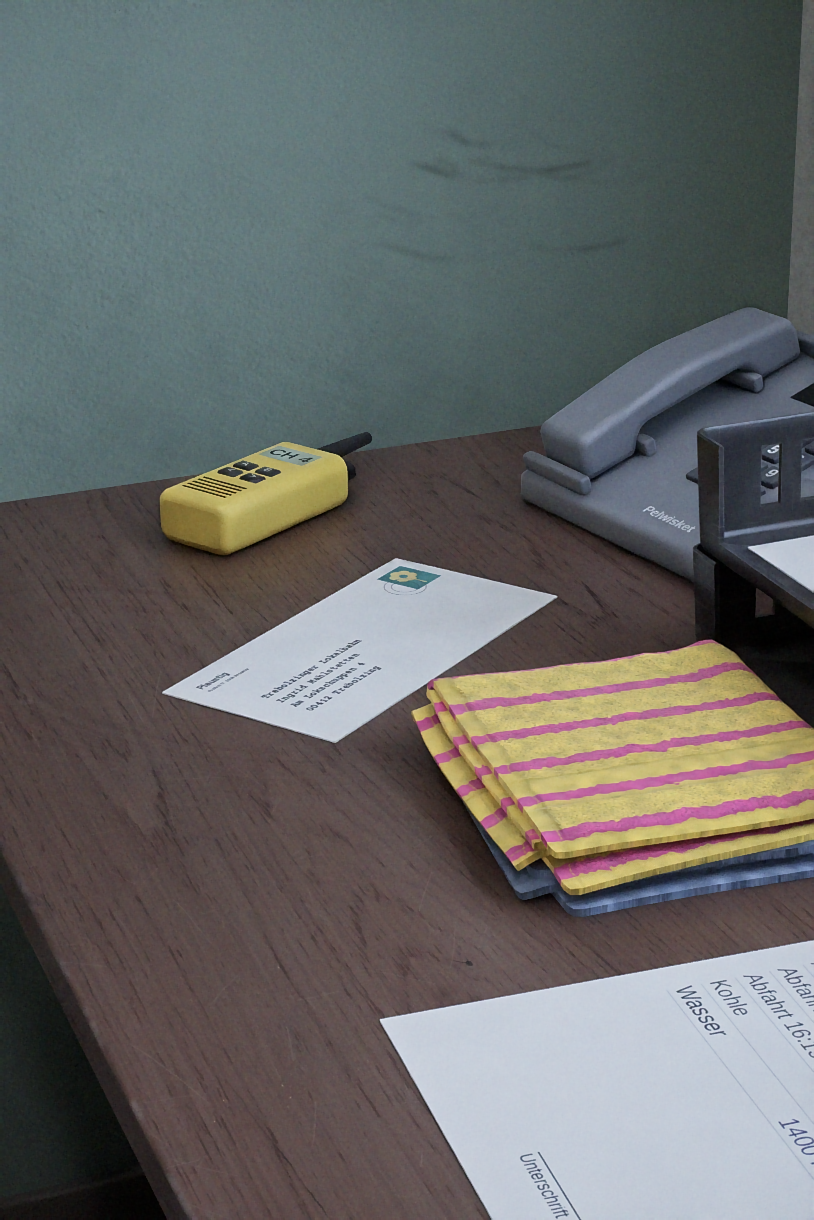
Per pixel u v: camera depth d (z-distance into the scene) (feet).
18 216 5.520
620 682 4.015
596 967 3.402
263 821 3.808
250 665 4.334
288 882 3.632
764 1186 2.937
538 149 5.927
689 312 6.246
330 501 5.001
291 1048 3.228
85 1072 6.414
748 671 4.034
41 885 3.633
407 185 5.837
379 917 3.535
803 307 6.274
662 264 6.167
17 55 5.388
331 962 3.424
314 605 4.577
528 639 4.431
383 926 3.511
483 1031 3.253
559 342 6.140
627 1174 2.962
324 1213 2.906
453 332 6.023
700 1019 3.272
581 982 3.367
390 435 6.062
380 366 5.984
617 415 4.928
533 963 3.414
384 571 4.726
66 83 5.450
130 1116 3.130
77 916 3.549
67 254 5.593
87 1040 3.322
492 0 5.745
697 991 3.336
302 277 5.824
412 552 4.824
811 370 5.103
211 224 5.693
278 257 5.784
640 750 3.787
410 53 5.719
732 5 5.977
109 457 5.811
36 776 3.959
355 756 4.009
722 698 3.954
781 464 4.263
